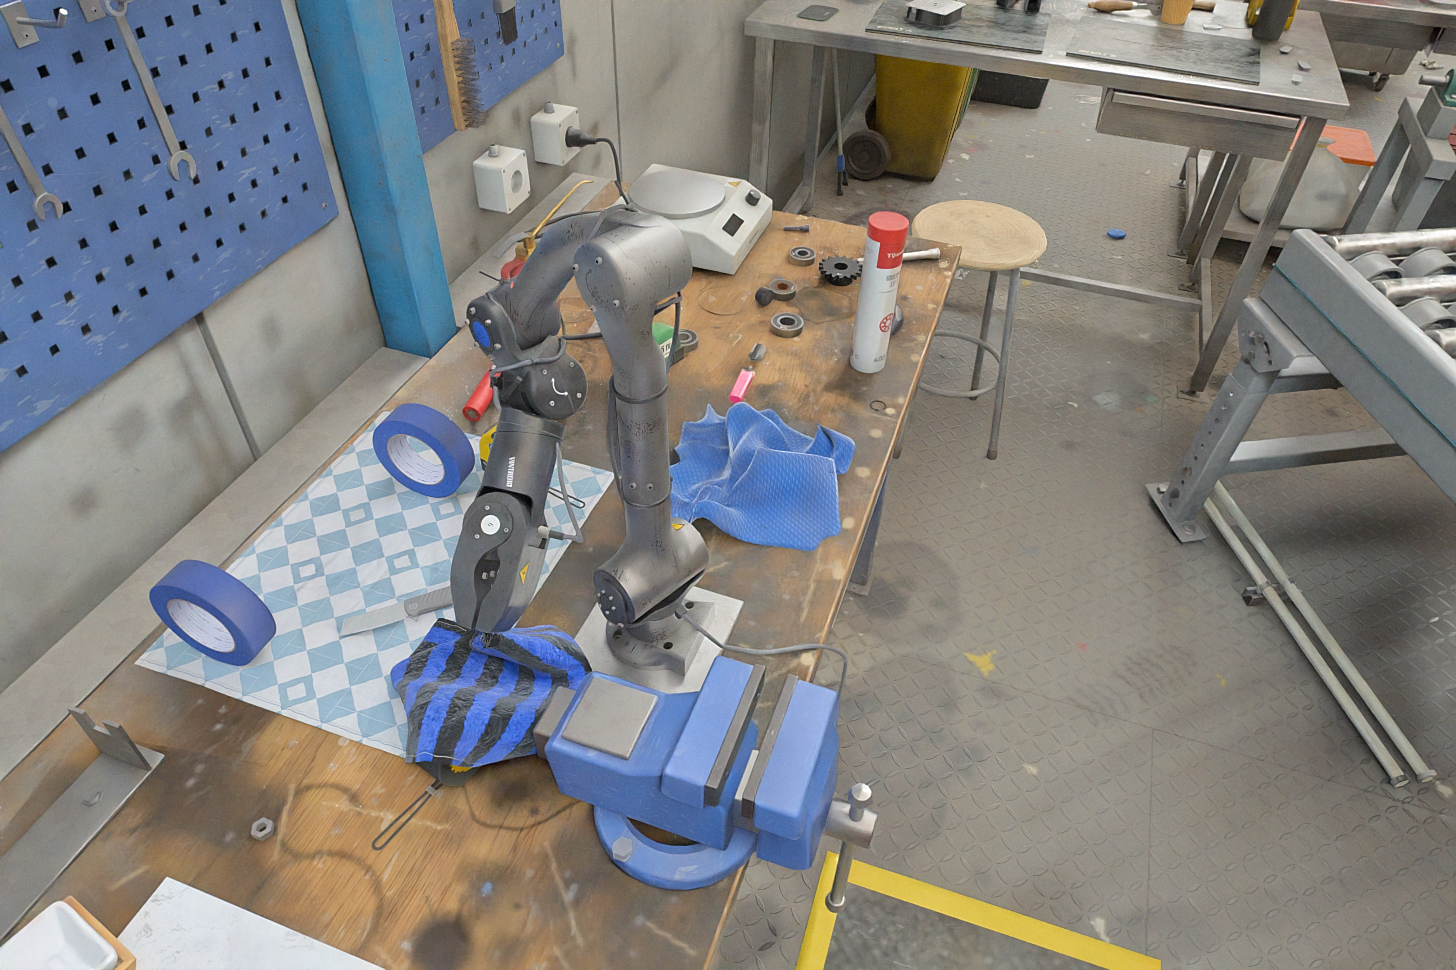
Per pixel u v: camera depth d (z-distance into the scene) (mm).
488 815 904
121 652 1031
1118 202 3807
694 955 815
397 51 1203
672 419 1345
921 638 2177
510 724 907
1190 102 2338
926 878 1767
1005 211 2395
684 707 847
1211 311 2986
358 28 1128
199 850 872
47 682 1001
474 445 1290
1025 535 2427
